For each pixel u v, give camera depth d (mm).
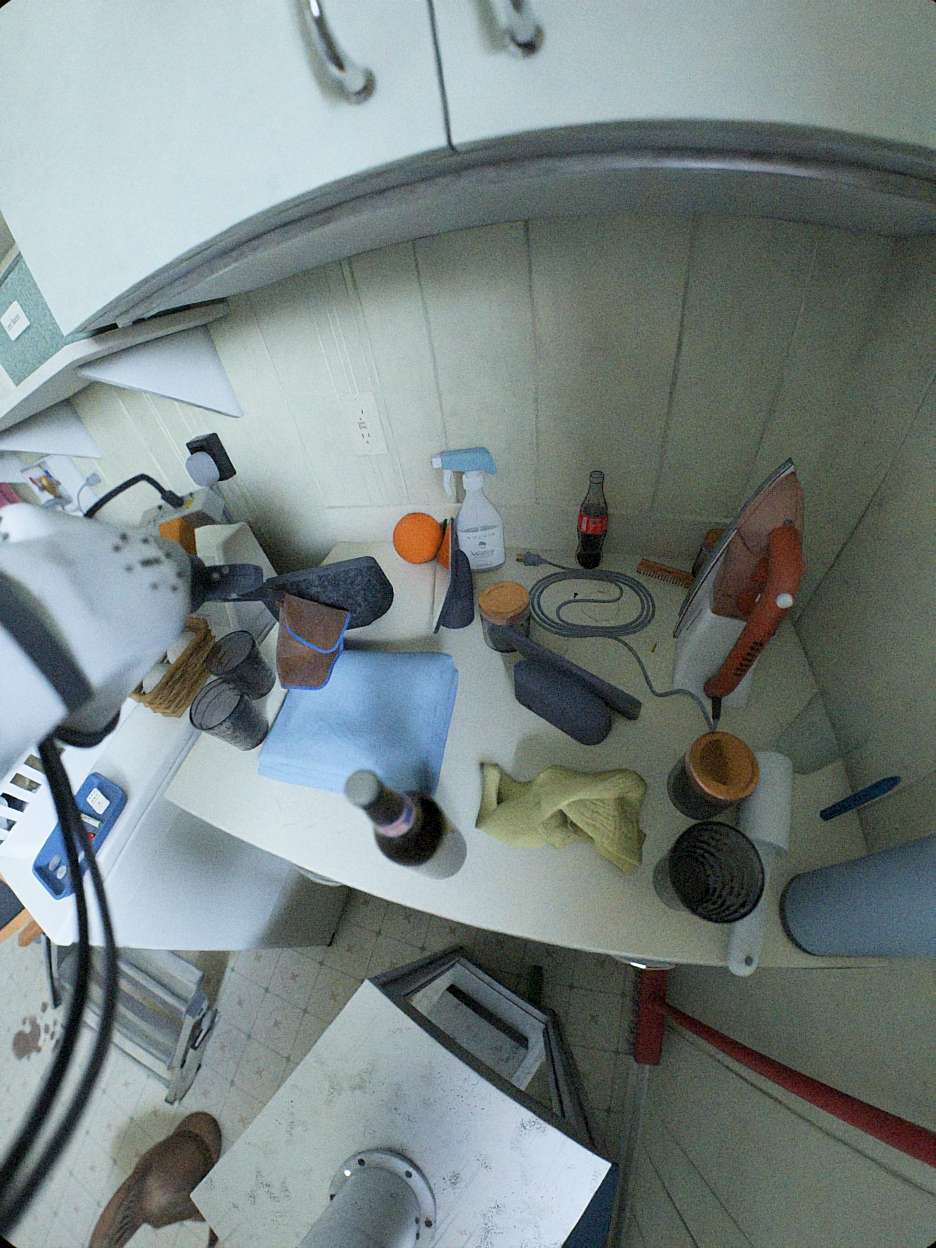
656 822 350
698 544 597
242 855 626
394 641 582
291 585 523
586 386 475
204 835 541
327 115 124
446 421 567
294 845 377
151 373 433
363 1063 301
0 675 78
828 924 198
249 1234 157
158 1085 619
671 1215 280
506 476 617
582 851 344
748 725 404
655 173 151
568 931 294
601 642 528
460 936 946
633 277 356
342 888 1004
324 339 497
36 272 195
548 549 695
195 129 126
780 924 256
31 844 354
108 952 91
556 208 288
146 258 191
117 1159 445
